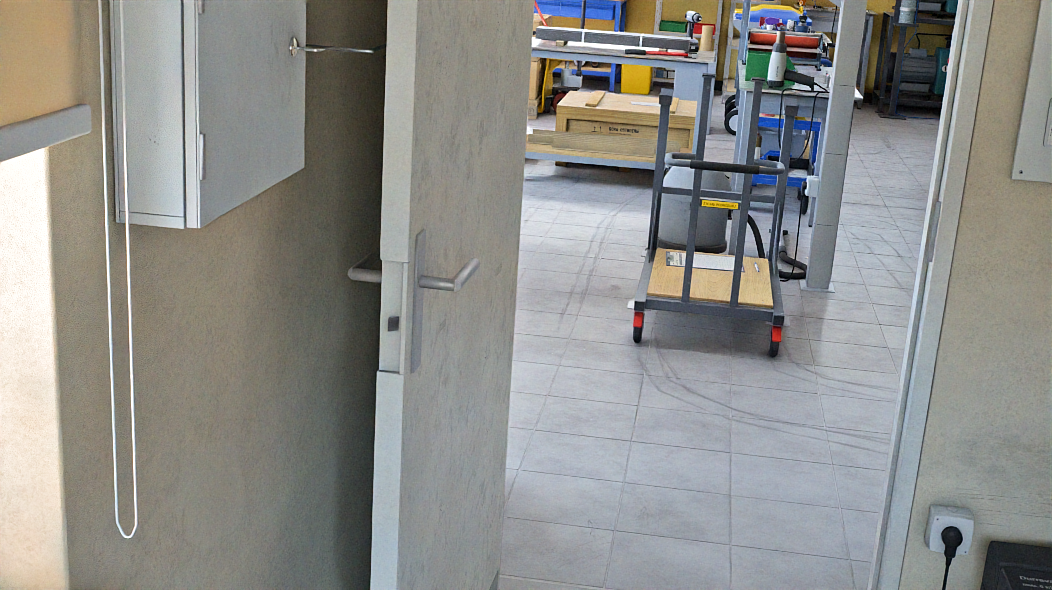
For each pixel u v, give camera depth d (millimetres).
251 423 1706
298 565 1993
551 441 3941
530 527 3385
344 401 2167
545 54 7412
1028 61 2336
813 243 5716
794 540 3408
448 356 2033
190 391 1482
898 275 6103
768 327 5190
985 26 2330
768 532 3443
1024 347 2482
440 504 2098
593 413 4182
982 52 2344
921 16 11446
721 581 3172
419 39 1650
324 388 2038
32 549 1218
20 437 1186
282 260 1765
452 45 1828
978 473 2566
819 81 6116
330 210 1970
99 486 1271
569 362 4639
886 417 4311
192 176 1219
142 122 1210
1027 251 2431
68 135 1080
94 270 1213
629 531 3399
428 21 1684
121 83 1202
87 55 1156
